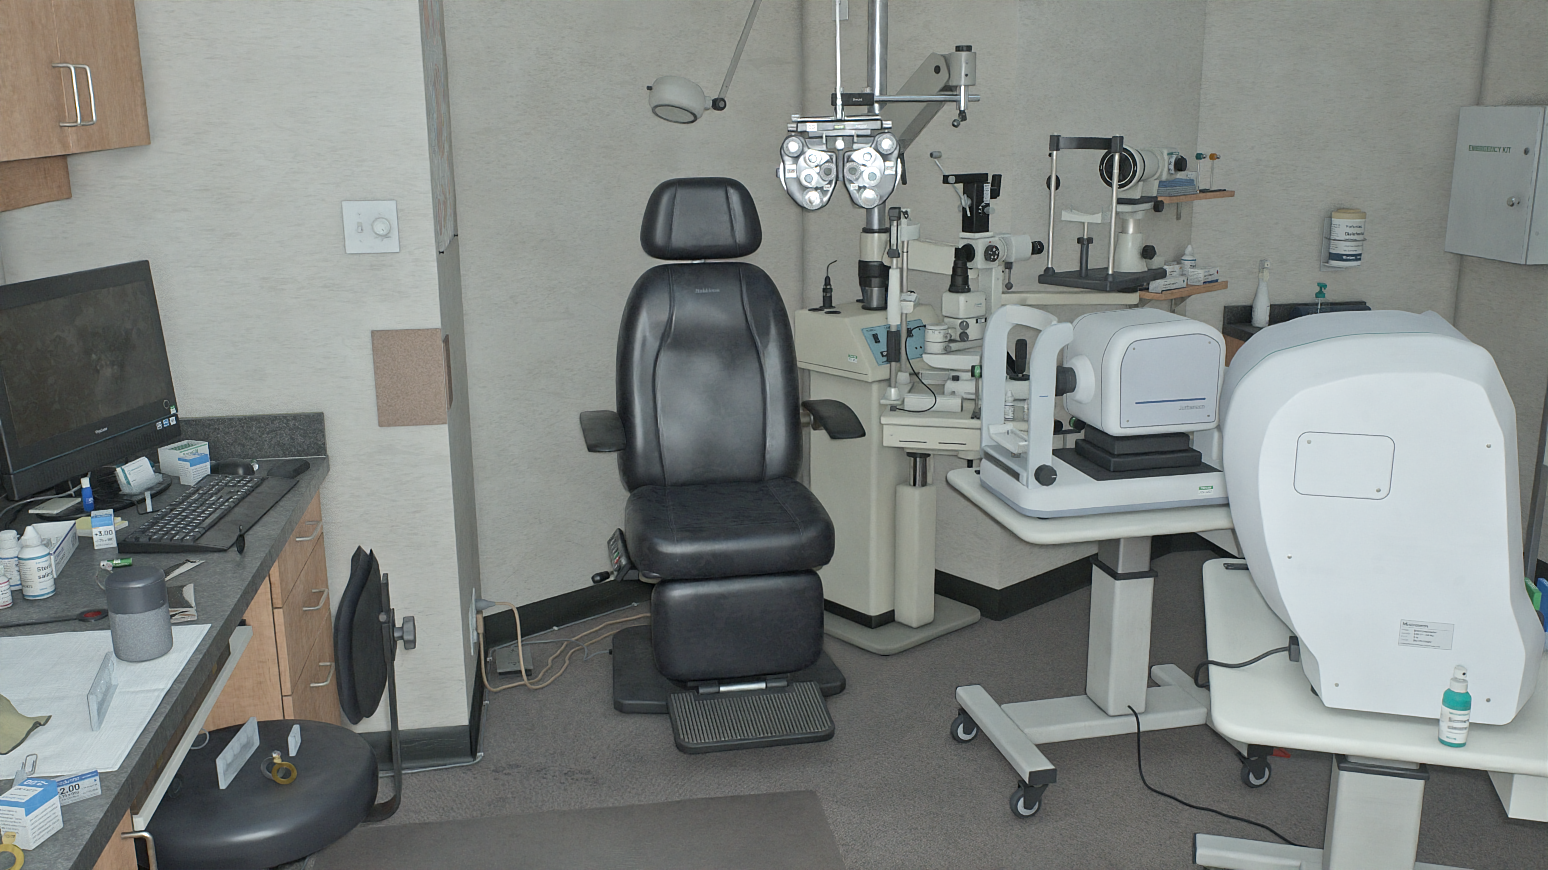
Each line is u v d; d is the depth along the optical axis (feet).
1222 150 14.797
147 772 5.609
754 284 12.217
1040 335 9.359
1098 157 13.592
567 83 12.737
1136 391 9.654
